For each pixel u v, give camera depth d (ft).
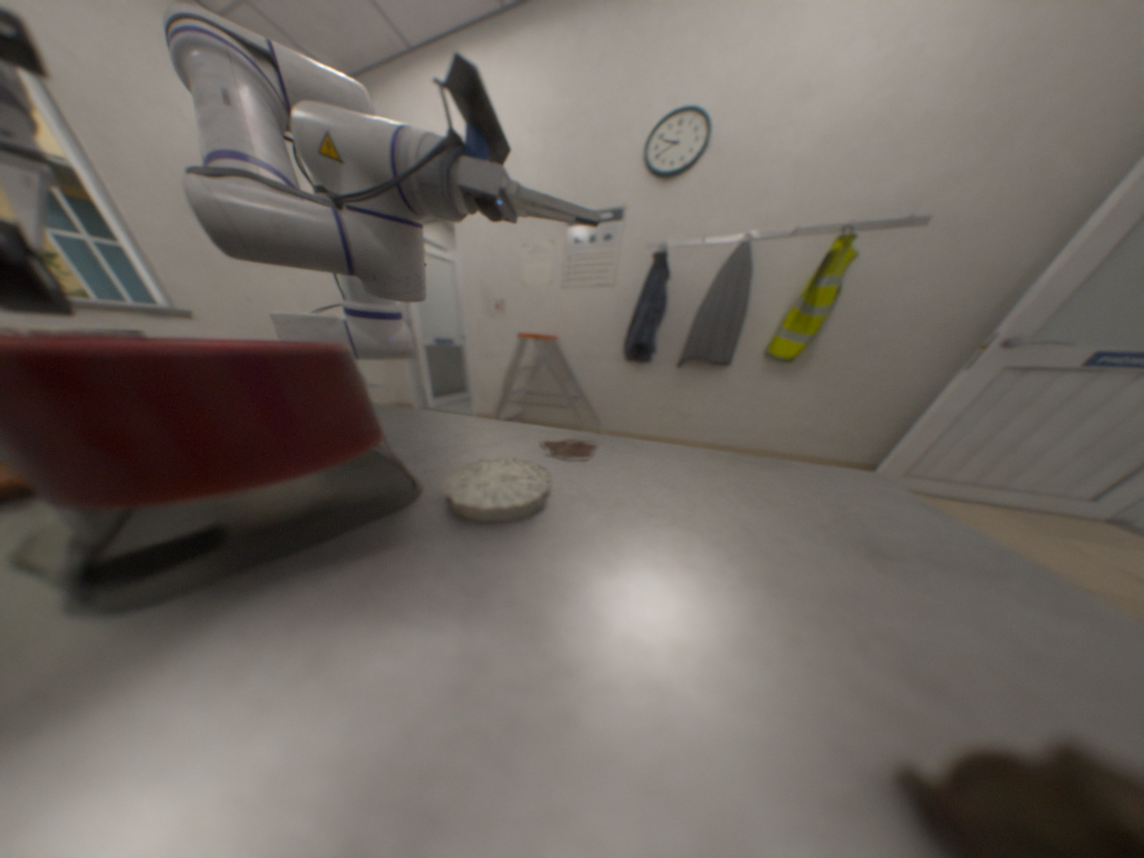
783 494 1.036
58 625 0.496
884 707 0.416
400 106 5.457
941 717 0.407
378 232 1.213
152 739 0.360
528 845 0.292
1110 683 0.457
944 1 3.090
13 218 5.649
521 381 7.412
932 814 0.316
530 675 0.443
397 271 1.351
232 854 0.282
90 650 0.459
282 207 1.050
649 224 4.921
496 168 0.996
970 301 4.016
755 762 0.356
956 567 0.700
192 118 4.565
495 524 0.812
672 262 5.055
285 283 6.150
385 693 0.415
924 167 3.633
